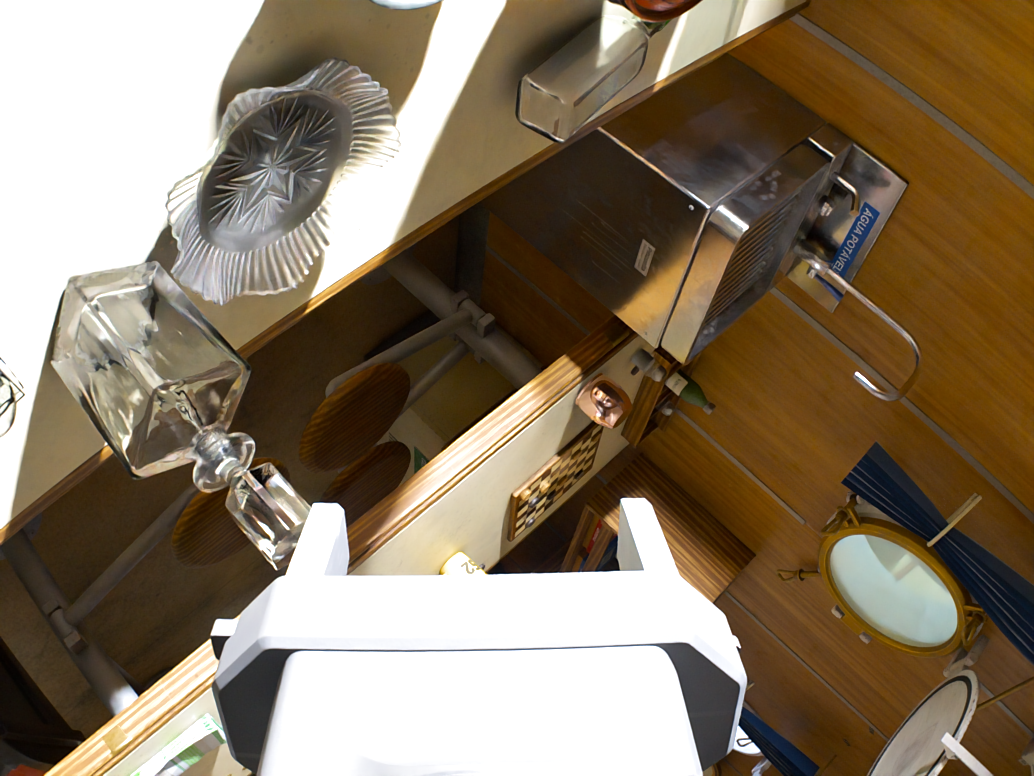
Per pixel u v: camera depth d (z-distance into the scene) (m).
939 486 1.845
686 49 1.177
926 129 1.370
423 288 2.357
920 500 1.751
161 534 1.821
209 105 0.646
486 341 2.291
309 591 0.201
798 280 1.795
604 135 1.425
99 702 2.908
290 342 2.394
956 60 1.243
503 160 1.041
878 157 1.481
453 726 0.167
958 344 1.591
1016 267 1.391
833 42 1.396
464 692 0.176
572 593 0.202
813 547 2.329
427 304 2.364
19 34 0.463
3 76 0.476
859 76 1.405
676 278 1.515
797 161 1.443
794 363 1.974
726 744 0.205
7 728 1.632
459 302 2.281
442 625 0.191
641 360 2.013
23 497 0.773
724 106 1.491
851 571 2.176
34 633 2.298
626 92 1.143
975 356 1.574
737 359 2.113
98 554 2.325
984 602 1.756
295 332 2.379
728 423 2.289
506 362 2.270
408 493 1.672
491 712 0.171
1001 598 1.710
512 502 2.090
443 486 1.696
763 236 1.570
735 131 1.460
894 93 1.374
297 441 2.800
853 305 1.740
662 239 1.480
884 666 2.398
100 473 2.103
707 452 2.437
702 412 2.344
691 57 1.206
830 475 2.106
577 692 0.177
